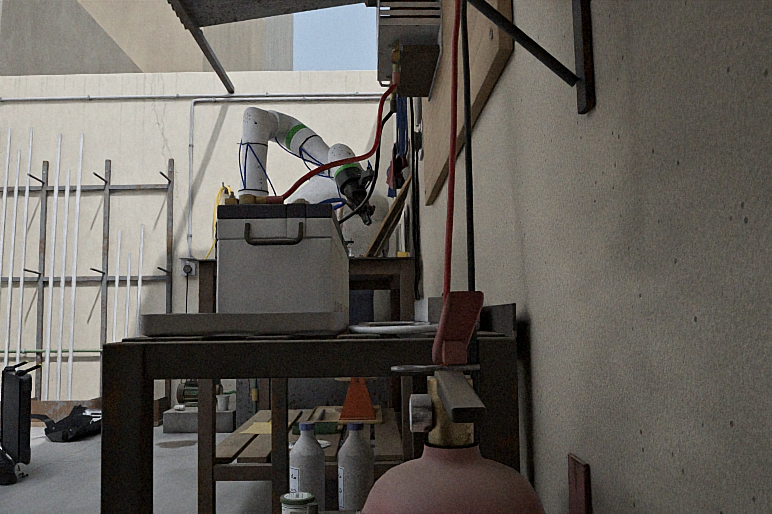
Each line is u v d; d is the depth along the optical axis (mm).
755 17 262
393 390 3087
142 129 4417
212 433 1973
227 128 4430
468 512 433
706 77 304
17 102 4416
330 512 1032
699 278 314
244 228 995
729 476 287
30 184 4365
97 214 4355
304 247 994
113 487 631
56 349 4222
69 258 4323
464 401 415
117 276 4271
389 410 2997
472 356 645
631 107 394
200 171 4398
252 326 719
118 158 4394
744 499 275
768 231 257
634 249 393
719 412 296
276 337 688
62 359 4260
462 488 446
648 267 373
